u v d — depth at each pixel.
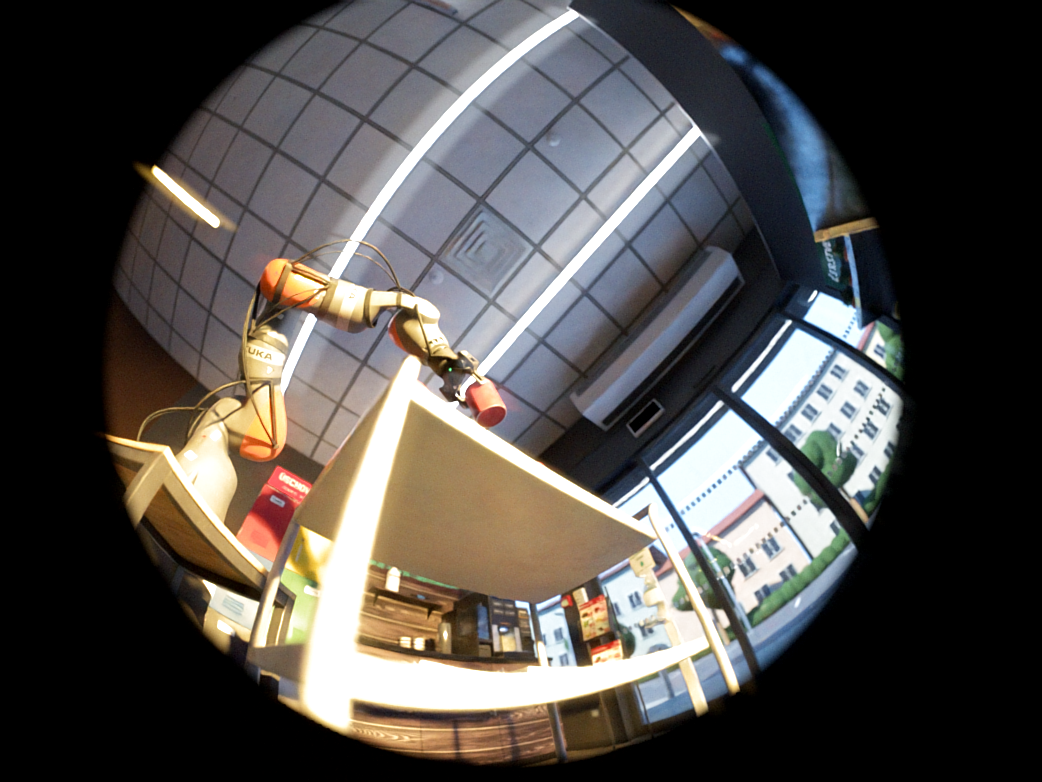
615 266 2.477
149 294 1.870
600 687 0.180
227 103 1.238
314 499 0.453
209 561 0.366
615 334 2.783
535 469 0.471
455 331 2.607
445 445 0.418
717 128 1.191
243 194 1.765
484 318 2.581
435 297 2.450
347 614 0.114
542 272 2.447
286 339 0.691
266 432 0.598
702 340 2.376
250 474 2.355
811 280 1.485
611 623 1.304
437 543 0.536
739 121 0.989
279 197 1.863
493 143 1.930
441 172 1.998
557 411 3.124
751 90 0.179
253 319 0.609
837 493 0.889
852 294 1.016
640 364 2.448
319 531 0.499
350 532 0.158
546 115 1.847
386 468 0.224
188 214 1.668
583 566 0.657
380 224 2.121
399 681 0.110
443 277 2.381
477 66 1.599
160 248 1.701
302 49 1.197
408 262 2.290
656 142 1.971
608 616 1.345
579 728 0.987
